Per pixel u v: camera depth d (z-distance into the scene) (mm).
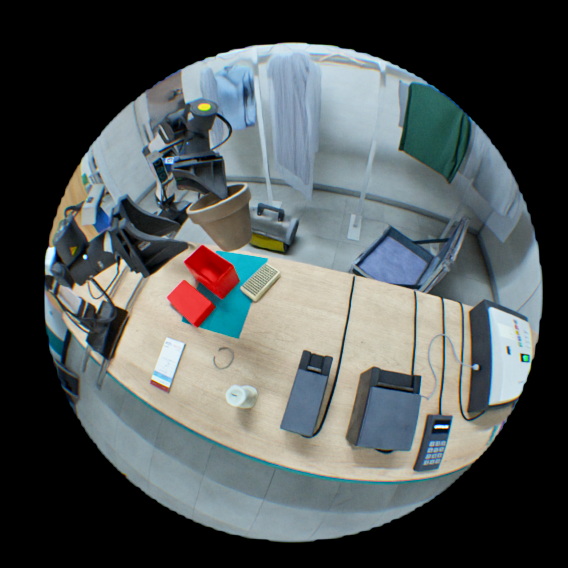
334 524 765
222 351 564
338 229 2068
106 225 210
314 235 2030
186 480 960
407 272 1751
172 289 675
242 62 1106
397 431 339
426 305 614
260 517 830
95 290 690
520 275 1143
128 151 1975
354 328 588
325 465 405
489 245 1767
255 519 814
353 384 509
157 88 1817
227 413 478
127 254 244
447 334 558
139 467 931
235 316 618
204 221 296
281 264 709
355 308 619
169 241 277
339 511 847
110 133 1359
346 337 575
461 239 1081
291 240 1805
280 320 608
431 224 2129
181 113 301
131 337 584
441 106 607
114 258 240
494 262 1654
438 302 617
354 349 557
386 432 341
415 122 884
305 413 373
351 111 1493
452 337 552
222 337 585
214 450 1115
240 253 741
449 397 460
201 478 988
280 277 683
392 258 1833
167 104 2531
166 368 526
